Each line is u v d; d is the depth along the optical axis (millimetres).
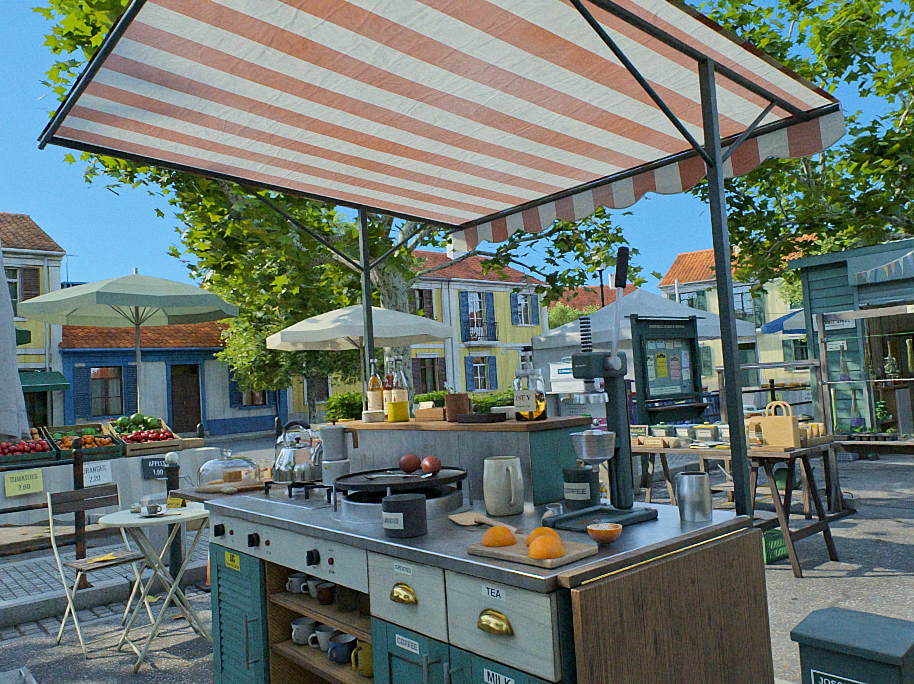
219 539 2559
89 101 2167
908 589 4034
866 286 9305
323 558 1992
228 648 2531
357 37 1788
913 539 5136
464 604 1533
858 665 875
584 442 1780
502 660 1444
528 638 1388
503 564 1452
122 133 2403
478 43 1815
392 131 2353
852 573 4402
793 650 3273
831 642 893
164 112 2234
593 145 2498
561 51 1861
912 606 3755
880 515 5993
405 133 2367
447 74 1969
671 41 1783
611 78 2010
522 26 1745
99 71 1983
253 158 2618
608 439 1777
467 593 1525
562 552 1415
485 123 2288
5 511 4499
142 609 4580
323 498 2496
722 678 1578
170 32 1780
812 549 5032
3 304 3334
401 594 1673
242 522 2407
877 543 5086
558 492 2172
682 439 5482
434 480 2022
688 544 1582
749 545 1695
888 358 5638
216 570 2583
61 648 3921
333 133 2368
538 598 1366
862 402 9424
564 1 1649
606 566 1404
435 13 1688
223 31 1772
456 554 1564
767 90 2083
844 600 3915
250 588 2369
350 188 2960
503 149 2515
